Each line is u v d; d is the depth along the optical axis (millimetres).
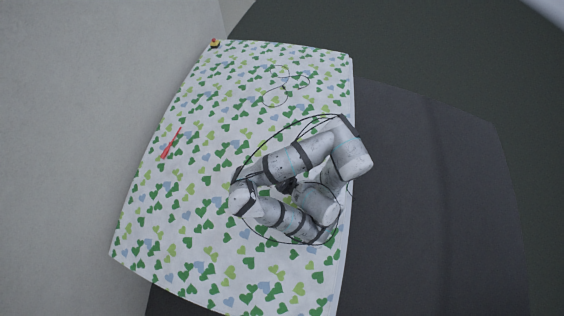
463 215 1533
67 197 608
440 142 1950
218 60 1429
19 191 373
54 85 476
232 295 736
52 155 519
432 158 1856
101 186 833
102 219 843
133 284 1091
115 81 819
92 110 711
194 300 715
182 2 1140
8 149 328
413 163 1836
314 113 1169
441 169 1791
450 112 2174
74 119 614
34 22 321
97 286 751
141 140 1138
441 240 1448
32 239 413
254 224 887
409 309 1197
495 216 1471
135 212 897
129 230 850
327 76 1319
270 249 834
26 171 402
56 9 380
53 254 505
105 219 867
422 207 1618
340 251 820
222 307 708
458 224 1497
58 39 434
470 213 1532
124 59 836
